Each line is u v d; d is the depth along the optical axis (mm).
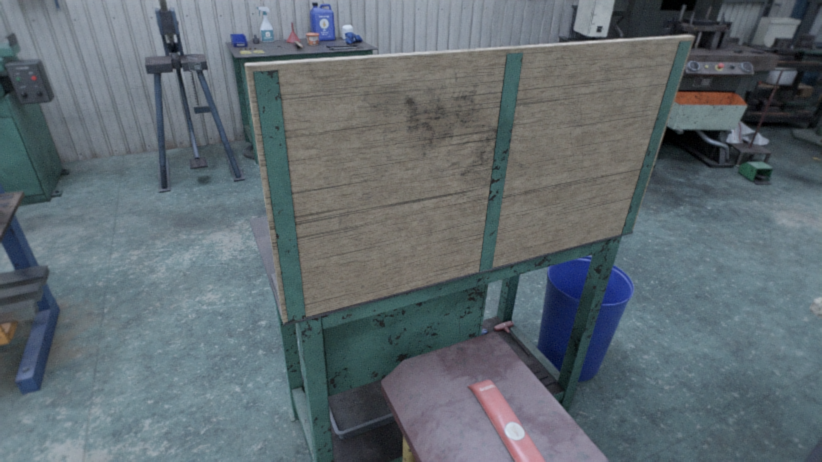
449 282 1219
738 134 4569
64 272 2584
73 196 3336
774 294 2568
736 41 4876
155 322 2267
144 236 2914
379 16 4304
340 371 1284
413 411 1069
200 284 2524
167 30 3122
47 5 3323
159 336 2188
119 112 3822
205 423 1802
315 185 919
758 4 6244
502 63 959
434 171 1020
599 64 1065
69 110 3678
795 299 2535
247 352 2117
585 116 1124
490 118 1013
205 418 1821
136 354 2090
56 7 3317
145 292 2456
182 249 2802
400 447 1545
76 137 3783
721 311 2436
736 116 3710
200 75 3263
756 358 2159
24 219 3052
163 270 2621
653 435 1804
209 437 1752
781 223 3247
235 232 2979
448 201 1076
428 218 1076
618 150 1230
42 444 1711
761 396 1974
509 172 1110
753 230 3156
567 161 1172
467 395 1079
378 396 1713
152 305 2371
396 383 1139
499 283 2594
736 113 3696
